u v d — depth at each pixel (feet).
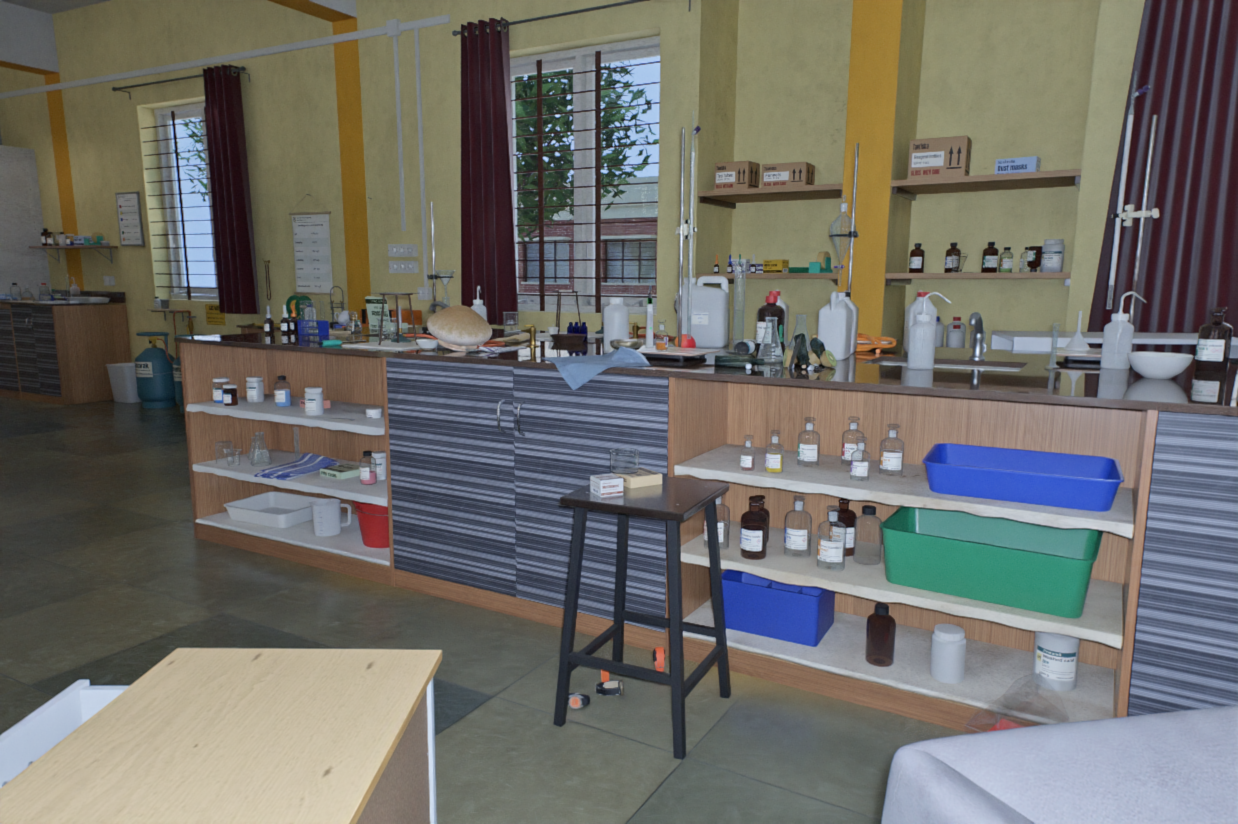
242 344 11.380
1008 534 8.004
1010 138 15.293
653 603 8.721
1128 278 12.737
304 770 3.405
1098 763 2.684
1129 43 12.769
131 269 26.141
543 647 8.895
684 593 8.876
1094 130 13.122
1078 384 7.241
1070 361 9.252
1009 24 15.072
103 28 25.083
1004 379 7.585
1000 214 15.534
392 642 9.014
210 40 22.888
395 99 19.990
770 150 17.492
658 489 7.307
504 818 6.115
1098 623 6.846
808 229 17.320
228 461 12.582
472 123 18.351
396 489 10.369
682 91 16.368
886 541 7.609
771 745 7.072
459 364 9.587
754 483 7.974
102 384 26.119
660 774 6.651
